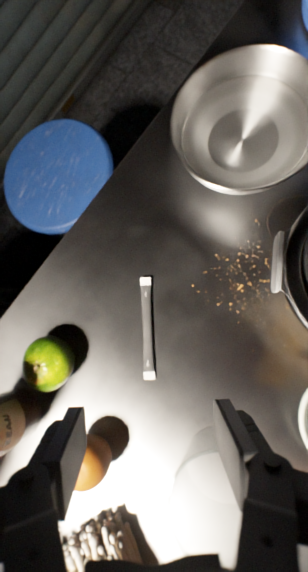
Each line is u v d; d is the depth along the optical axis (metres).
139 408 0.312
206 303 0.310
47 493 0.082
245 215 0.313
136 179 0.347
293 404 0.280
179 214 0.330
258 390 0.288
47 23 1.226
